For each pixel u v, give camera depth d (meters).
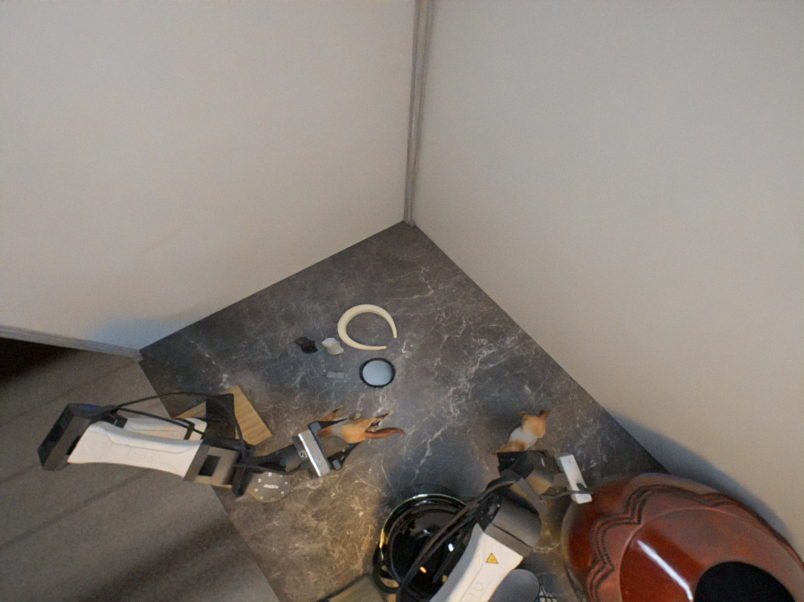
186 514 1.558
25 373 1.790
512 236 0.760
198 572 1.482
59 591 1.467
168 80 0.449
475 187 0.749
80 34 0.369
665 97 0.368
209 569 1.485
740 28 0.293
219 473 0.601
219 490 0.899
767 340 0.454
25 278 0.606
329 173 0.769
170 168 0.561
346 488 0.895
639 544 0.591
